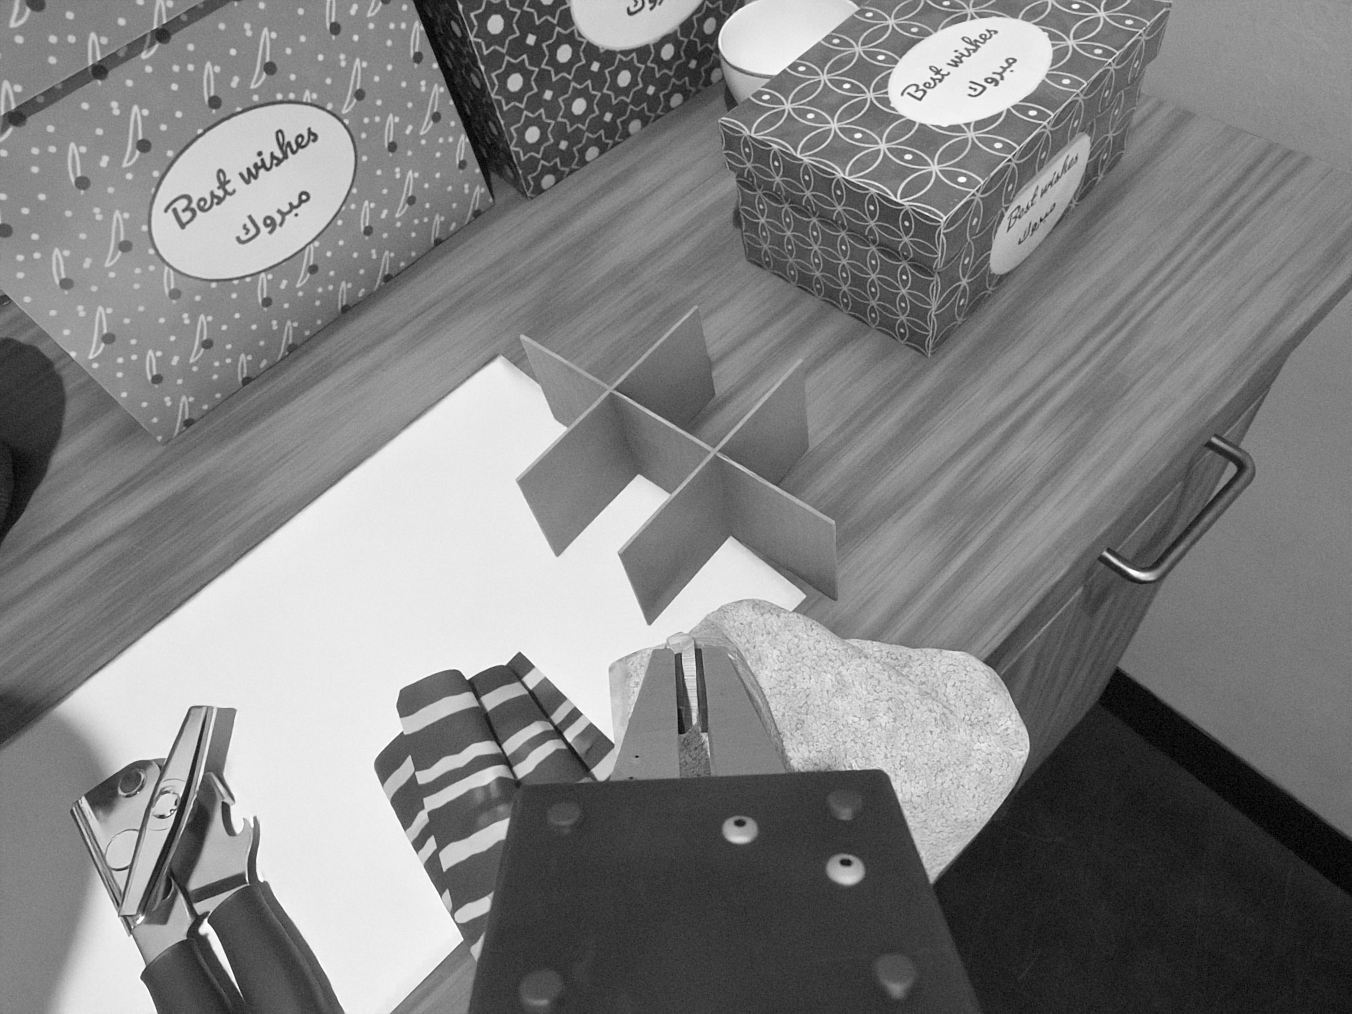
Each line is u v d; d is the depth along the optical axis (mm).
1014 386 503
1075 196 557
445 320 601
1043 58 490
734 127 499
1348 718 937
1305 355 710
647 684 256
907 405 507
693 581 469
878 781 173
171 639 500
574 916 144
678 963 135
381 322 610
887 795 169
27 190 455
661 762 216
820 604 452
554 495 459
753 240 566
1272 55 590
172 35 462
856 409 511
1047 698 829
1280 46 583
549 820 164
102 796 439
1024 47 498
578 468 463
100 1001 403
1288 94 598
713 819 165
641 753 220
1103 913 1151
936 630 435
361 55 533
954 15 523
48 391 626
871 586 452
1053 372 504
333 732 455
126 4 439
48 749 475
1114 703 1272
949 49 507
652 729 231
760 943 138
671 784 174
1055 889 1174
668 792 172
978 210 459
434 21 584
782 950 136
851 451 497
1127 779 1230
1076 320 520
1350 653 877
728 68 609
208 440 577
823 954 135
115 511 557
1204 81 633
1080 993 1110
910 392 511
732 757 217
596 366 558
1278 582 889
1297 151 616
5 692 499
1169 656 1107
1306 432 754
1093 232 554
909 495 476
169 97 476
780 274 571
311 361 600
